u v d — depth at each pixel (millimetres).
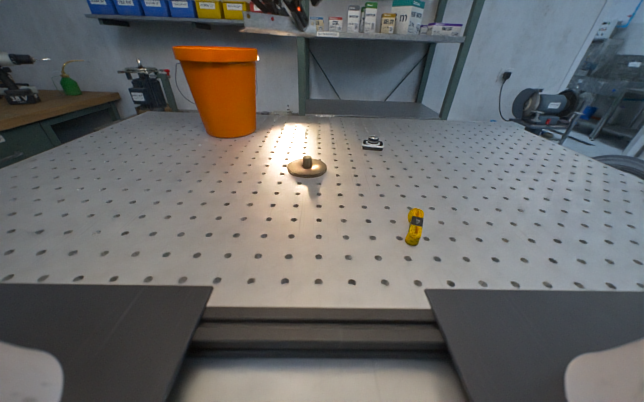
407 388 248
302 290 342
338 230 455
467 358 231
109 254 387
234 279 355
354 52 1472
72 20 1388
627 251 432
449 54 1475
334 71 1530
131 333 241
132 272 359
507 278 372
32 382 184
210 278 355
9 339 233
